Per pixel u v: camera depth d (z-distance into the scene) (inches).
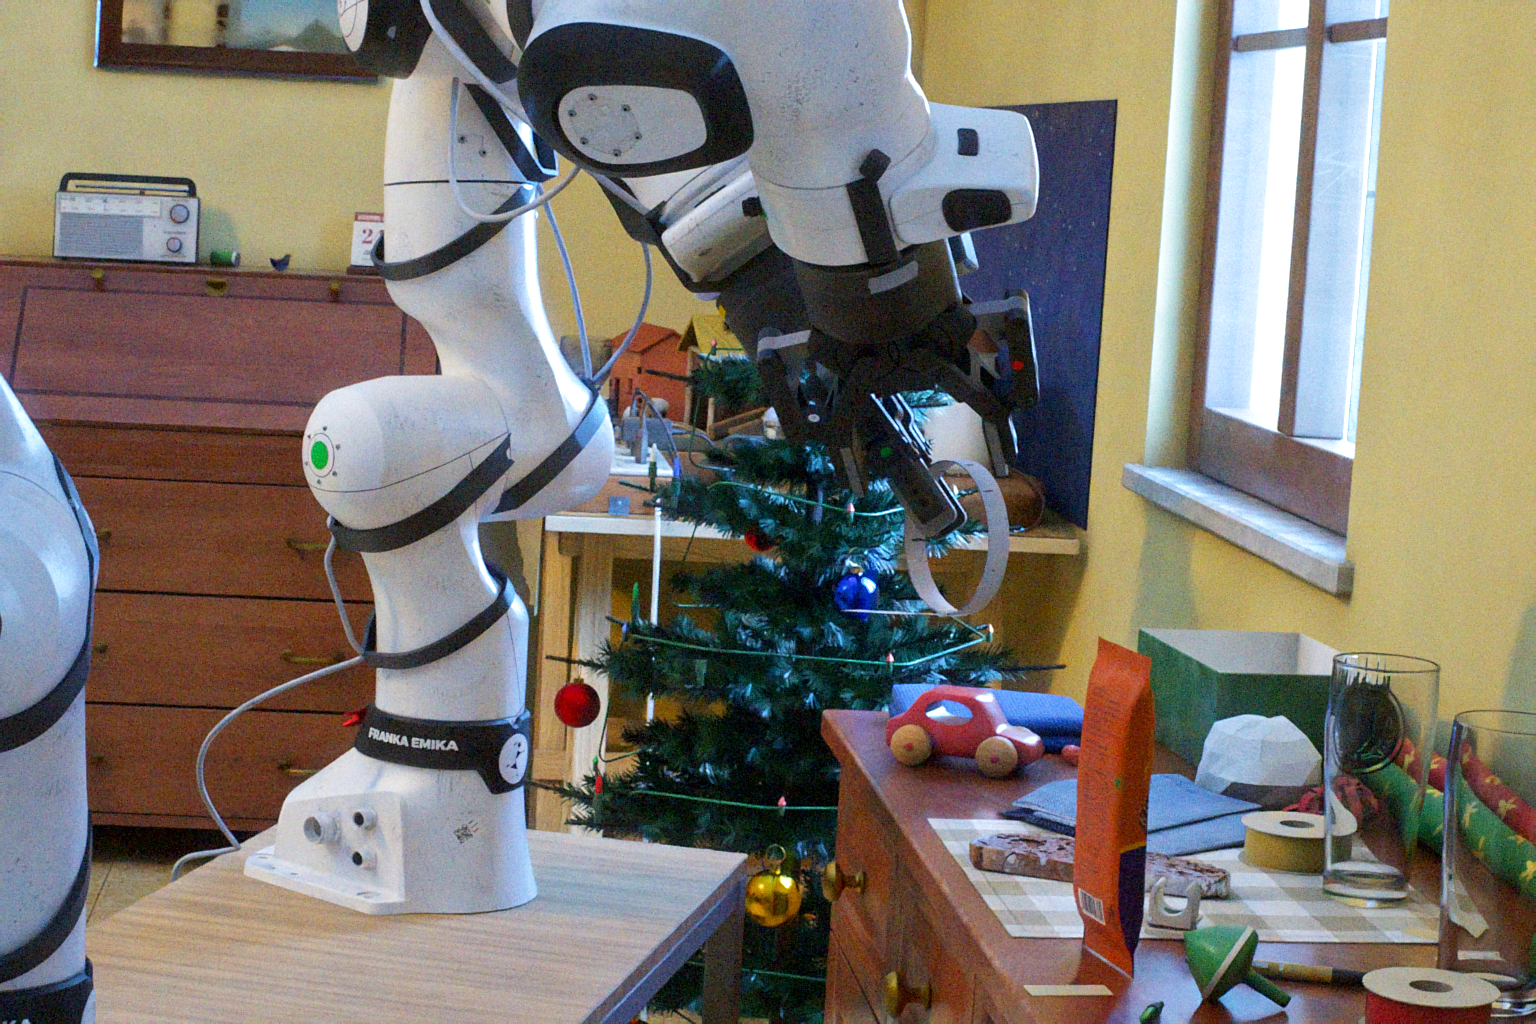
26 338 184.69
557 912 82.24
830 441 57.01
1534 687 86.06
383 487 78.32
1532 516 86.89
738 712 125.35
